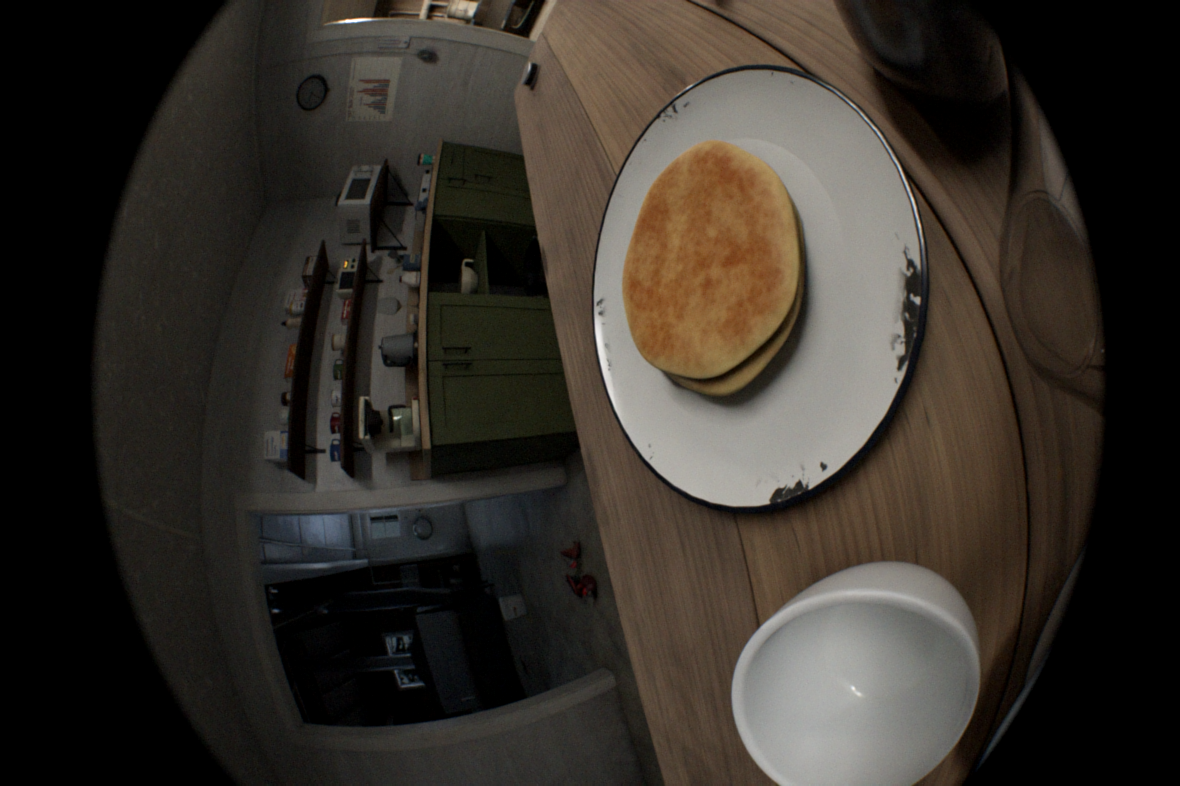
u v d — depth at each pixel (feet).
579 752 4.329
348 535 16.862
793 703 0.276
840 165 0.299
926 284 0.213
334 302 5.483
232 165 2.502
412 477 5.236
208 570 1.979
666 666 0.669
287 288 4.862
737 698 0.277
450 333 4.770
